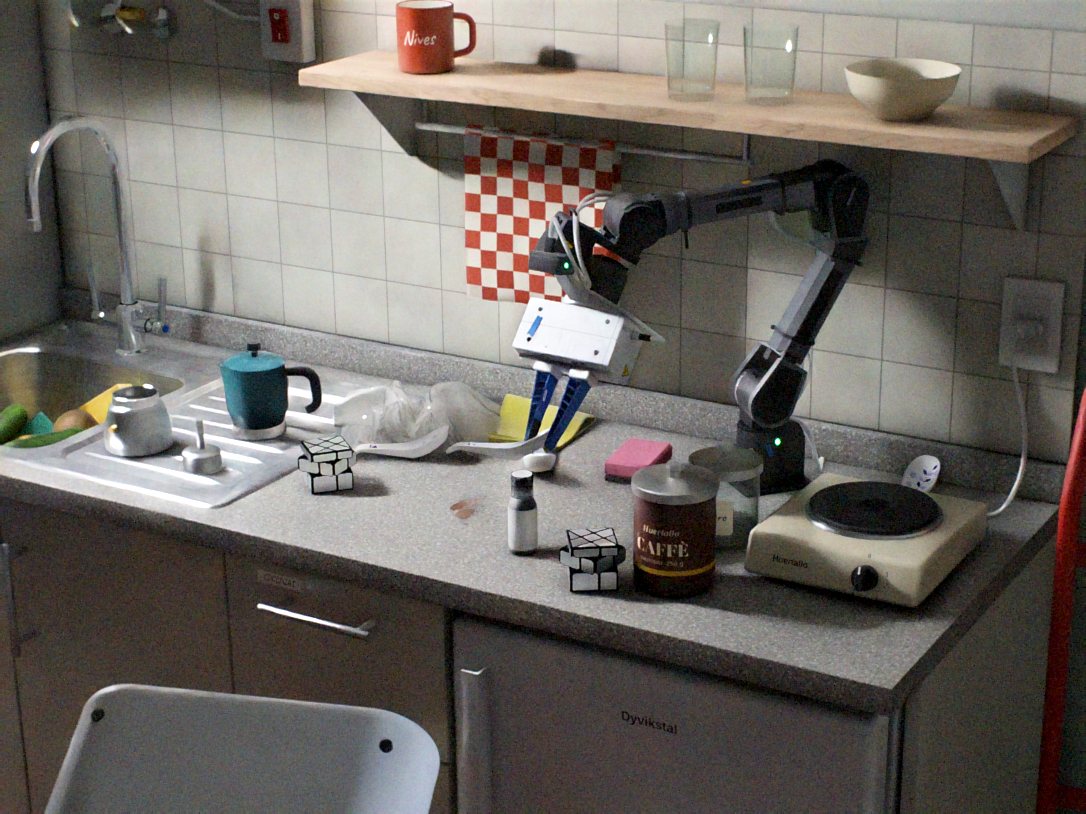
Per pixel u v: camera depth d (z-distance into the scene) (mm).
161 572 2709
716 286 2822
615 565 2410
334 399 3056
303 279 3192
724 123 2529
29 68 3318
